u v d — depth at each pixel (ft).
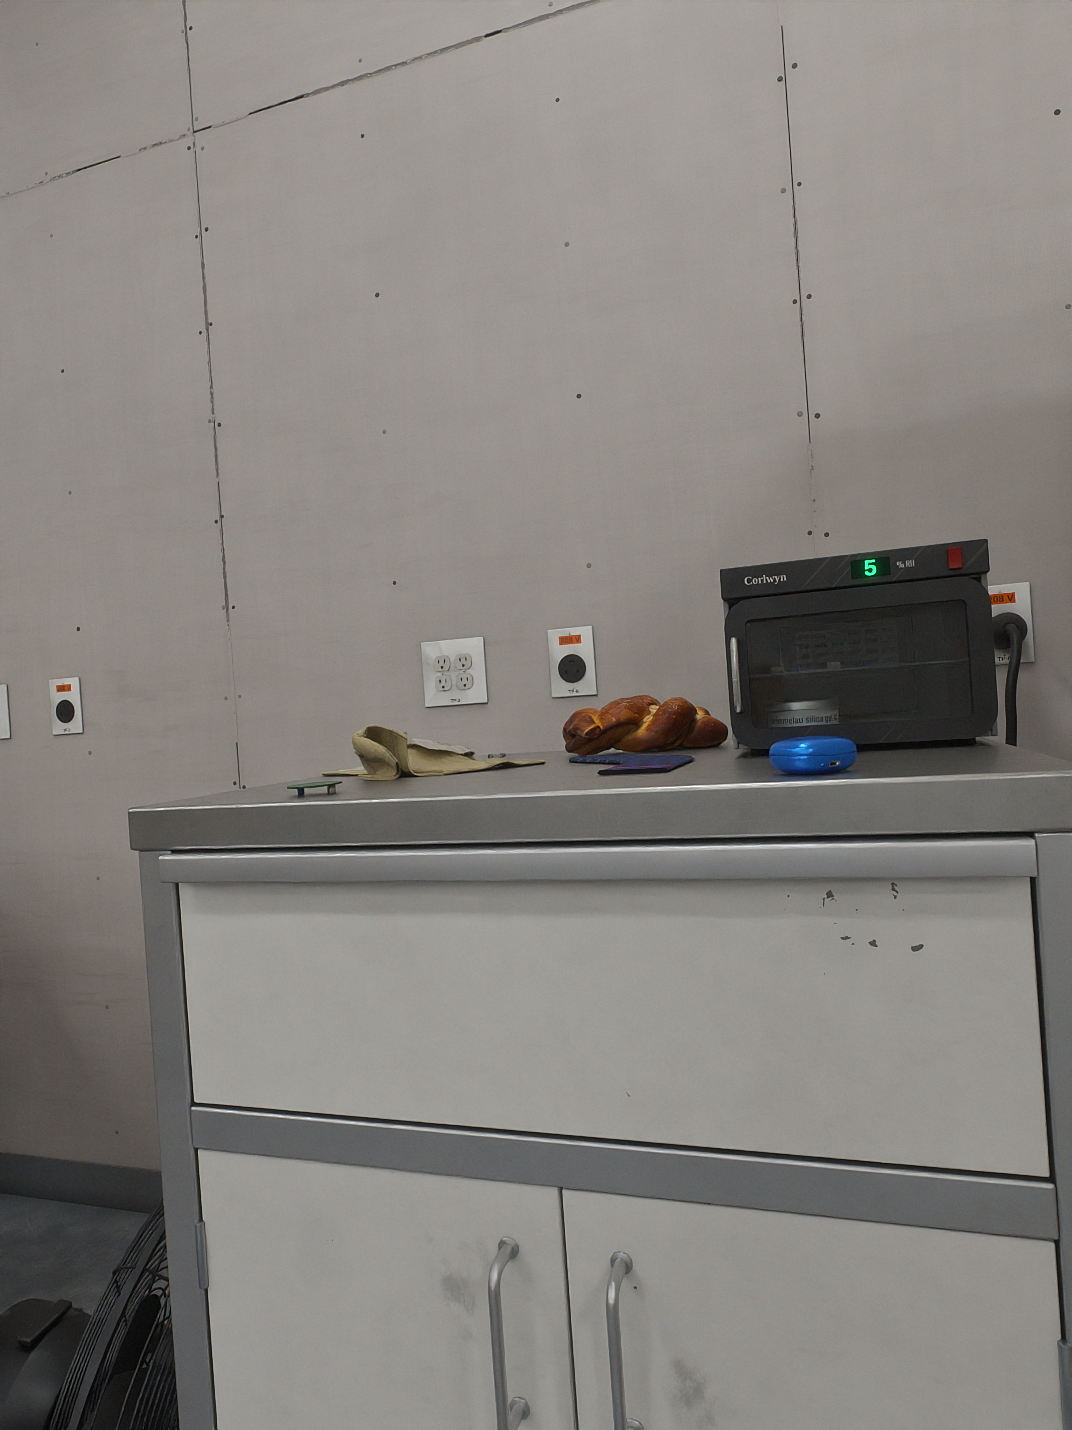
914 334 4.818
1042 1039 1.950
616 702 3.736
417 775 3.157
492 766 3.236
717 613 5.188
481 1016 2.335
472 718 5.690
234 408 6.192
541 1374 2.308
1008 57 4.643
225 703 6.278
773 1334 2.119
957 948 1.971
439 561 5.734
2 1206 6.841
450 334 5.669
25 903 6.907
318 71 5.916
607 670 5.403
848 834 2.009
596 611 5.416
